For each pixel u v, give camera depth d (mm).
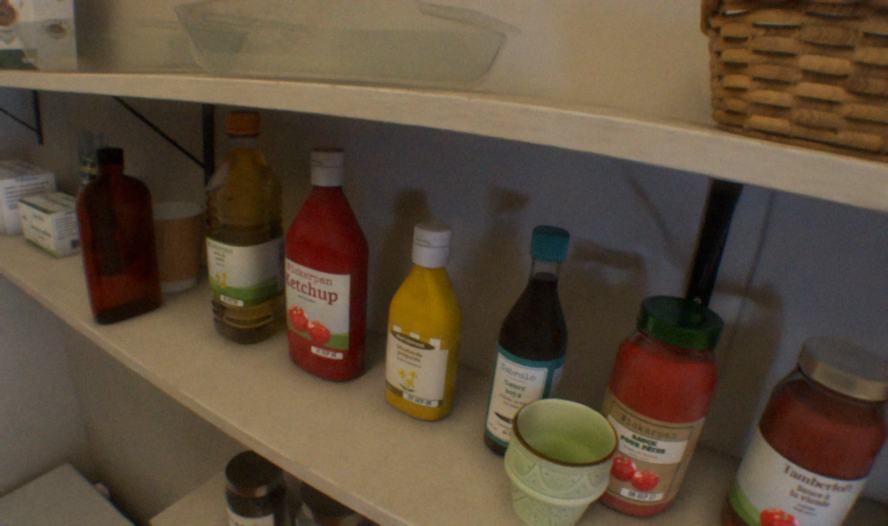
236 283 544
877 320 364
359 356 528
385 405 497
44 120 998
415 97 266
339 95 290
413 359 460
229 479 601
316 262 483
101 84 422
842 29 185
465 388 538
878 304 361
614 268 471
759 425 341
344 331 503
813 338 325
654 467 354
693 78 393
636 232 452
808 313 392
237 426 443
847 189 179
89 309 610
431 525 360
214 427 923
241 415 457
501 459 436
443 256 437
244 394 488
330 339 505
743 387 435
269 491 608
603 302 485
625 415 358
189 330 593
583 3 421
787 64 204
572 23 430
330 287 486
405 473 410
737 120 238
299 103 307
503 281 534
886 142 195
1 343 1115
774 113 217
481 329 563
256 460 640
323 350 512
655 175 431
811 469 294
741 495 343
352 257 480
